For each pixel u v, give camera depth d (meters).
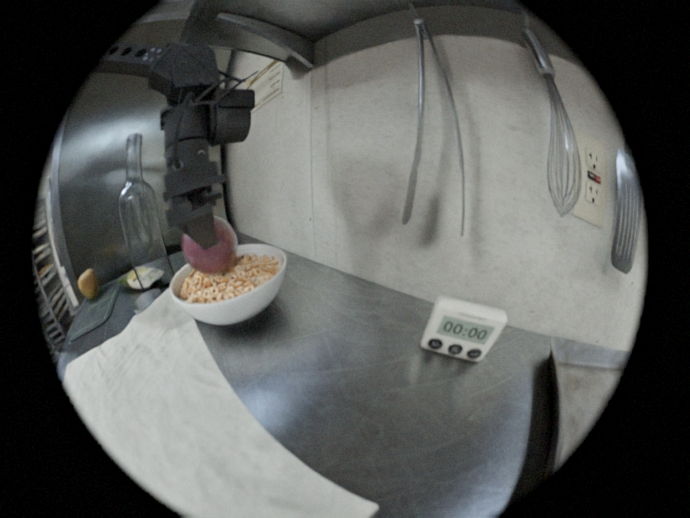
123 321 0.123
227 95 0.126
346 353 0.157
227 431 0.067
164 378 0.086
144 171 0.290
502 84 0.080
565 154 0.061
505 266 0.162
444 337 0.134
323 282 0.281
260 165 0.418
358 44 0.157
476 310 0.113
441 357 0.139
